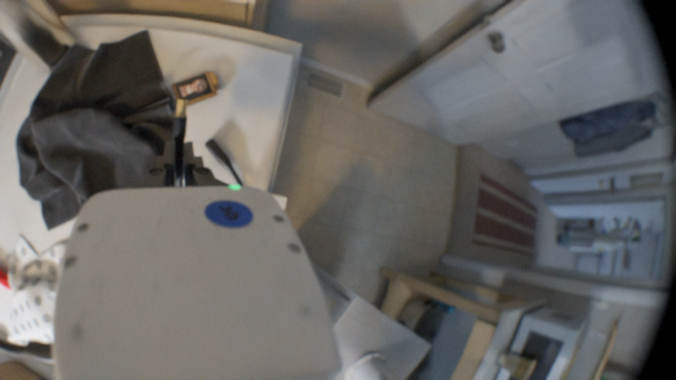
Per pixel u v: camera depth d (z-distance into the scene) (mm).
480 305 575
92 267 64
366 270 1298
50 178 254
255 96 314
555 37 261
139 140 262
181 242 80
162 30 305
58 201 270
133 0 364
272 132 313
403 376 485
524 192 1588
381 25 840
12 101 266
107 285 59
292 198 1273
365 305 482
